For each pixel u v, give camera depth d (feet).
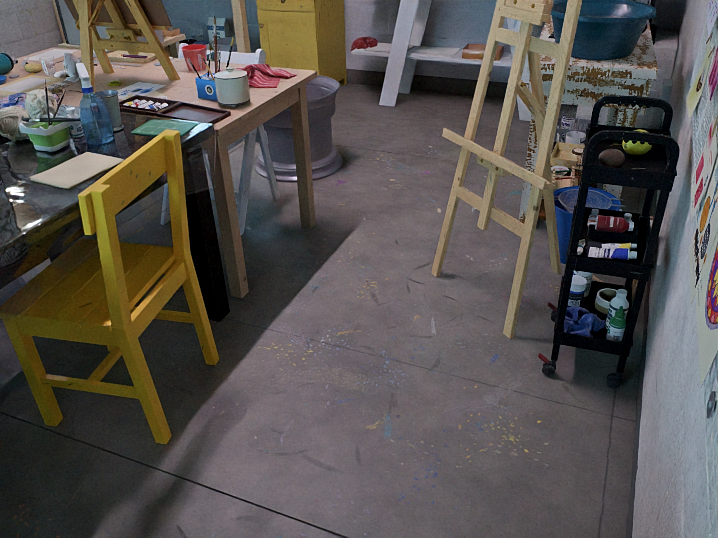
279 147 11.471
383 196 11.006
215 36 7.598
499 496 5.748
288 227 10.152
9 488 5.971
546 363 7.007
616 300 6.787
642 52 8.391
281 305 8.348
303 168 9.547
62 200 5.439
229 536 5.478
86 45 7.952
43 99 6.991
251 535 5.481
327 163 11.766
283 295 8.542
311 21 14.557
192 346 7.679
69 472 6.112
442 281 8.723
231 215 7.878
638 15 8.392
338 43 15.823
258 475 6.020
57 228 5.251
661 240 7.519
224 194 7.686
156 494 5.868
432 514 5.608
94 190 4.889
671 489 3.718
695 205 4.323
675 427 4.015
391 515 5.611
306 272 9.011
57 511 5.741
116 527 5.584
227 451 6.279
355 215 10.437
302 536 5.459
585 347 6.720
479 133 13.429
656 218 5.768
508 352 7.427
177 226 6.413
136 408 6.817
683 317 4.697
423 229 9.976
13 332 5.966
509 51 14.783
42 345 7.775
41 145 6.362
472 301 8.307
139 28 8.434
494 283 8.647
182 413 6.735
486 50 7.288
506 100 7.021
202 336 7.161
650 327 6.827
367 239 9.758
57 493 5.908
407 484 5.886
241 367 7.331
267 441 6.374
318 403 6.806
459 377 7.089
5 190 5.644
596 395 6.794
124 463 6.187
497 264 9.052
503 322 7.911
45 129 6.175
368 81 16.538
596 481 5.857
